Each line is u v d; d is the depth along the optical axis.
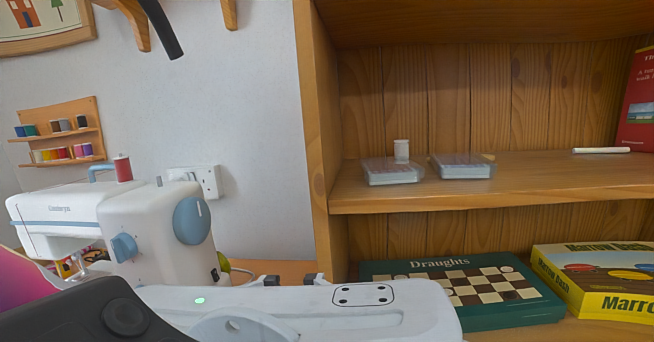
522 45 0.466
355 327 0.109
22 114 0.699
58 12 0.601
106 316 0.053
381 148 0.560
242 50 0.577
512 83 0.488
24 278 0.255
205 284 0.398
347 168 0.473
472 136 0.527
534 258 0.493
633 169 0.308
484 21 0.350
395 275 0.498
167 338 0.058
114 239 0.293
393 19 0.349
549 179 0.302
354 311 0.120
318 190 0.300
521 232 0.560
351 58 0.523
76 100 0.657
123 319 0.055
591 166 0.344
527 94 0.488
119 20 0.595
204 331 0.099
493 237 0.573
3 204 0.756
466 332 0.379
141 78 0.627
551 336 0.339
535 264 0.487
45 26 0.617
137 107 0.649
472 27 0.382
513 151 0.514
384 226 0.602
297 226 0.667
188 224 0.337
